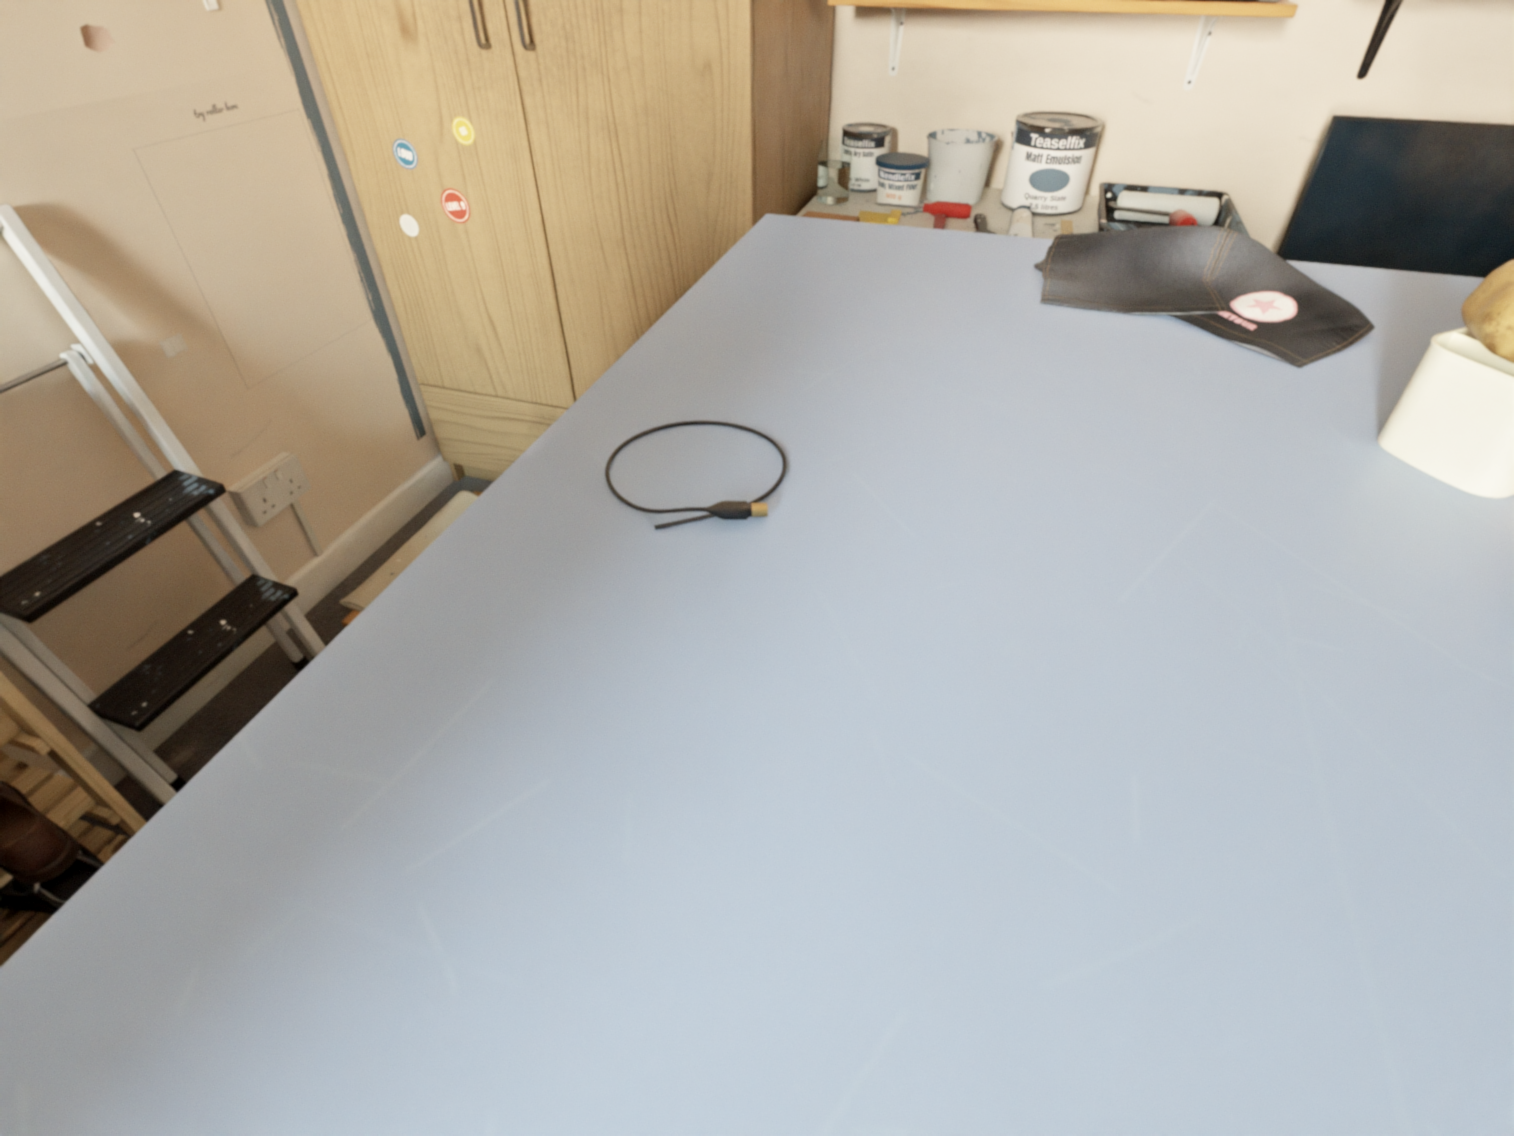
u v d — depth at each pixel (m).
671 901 0.360
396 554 1.836
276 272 1.502
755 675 0.467
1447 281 0.962
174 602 1.435
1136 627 0.497
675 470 0.638
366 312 1.734
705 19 1.227
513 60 1.358
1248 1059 0.310
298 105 1.477
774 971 0.336
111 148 1.193
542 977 0.334
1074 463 0.646
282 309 1.530
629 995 0.329
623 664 0.474
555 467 0.642
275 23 1.402
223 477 1.480
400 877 0.369
